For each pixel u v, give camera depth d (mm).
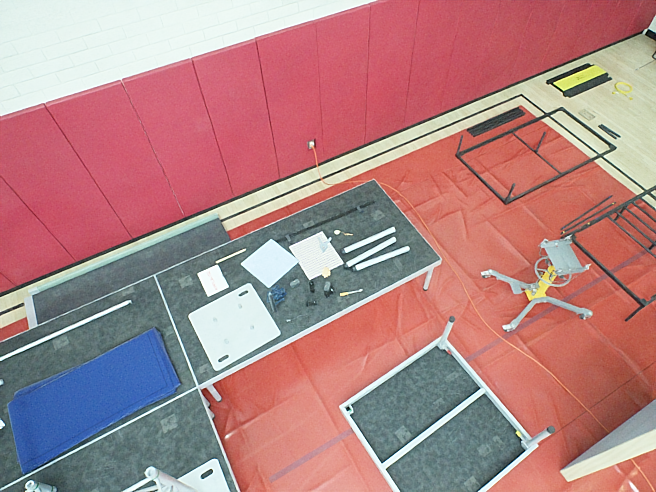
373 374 4307
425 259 4328
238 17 3982
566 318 4622
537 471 3811
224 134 4731
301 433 4007
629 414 4070
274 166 5437
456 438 3953
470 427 4004
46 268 4811
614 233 5236
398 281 4192
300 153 5502
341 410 4067
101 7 3402
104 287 4836
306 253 4379
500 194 5600
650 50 7357
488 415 4062
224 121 4615
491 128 6263
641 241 5166
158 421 3492
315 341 4507
